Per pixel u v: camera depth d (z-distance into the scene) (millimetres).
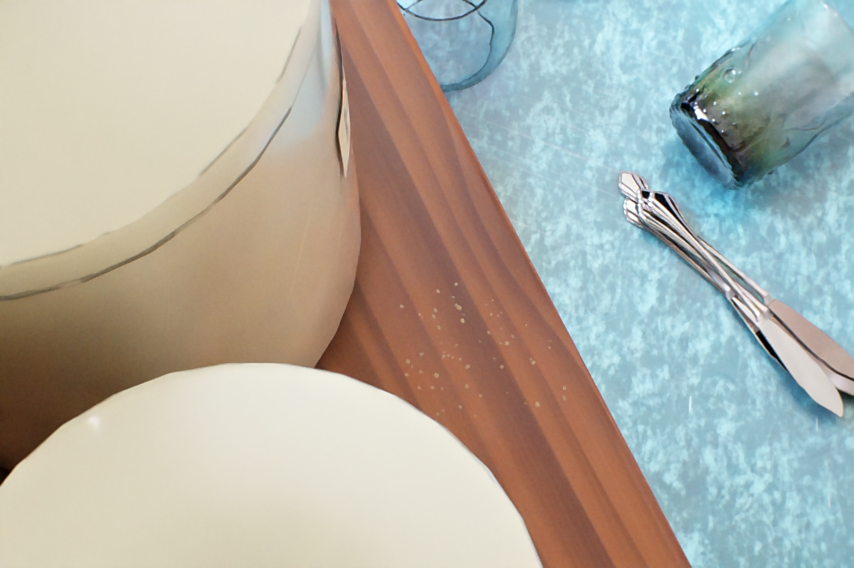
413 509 403
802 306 1253
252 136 413
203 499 403
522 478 563
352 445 407
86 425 411
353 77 600
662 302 1255
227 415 410
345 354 574
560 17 1314
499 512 404
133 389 414
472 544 401
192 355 487
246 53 413
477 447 566
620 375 1242
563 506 560
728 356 1244
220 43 413
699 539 1210
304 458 406
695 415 1233
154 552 399
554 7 1317
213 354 496
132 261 421
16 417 501
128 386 488
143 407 412
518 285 580
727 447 1227
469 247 583
